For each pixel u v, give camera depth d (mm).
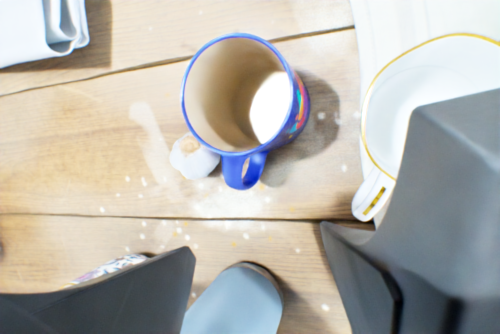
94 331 74
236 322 211
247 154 188
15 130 403
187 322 207
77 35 291
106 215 369
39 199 405
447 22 223
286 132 200
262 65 257
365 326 68
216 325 202
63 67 359
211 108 239
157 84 317
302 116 228
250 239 304
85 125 359
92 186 368
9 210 430
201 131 207
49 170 391
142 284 97
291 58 266
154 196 338
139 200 346
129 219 355
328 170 269
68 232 394
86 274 279
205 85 222
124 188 351
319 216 277
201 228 322
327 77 258
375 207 171
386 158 237
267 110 272
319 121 266
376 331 57
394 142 238
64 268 406
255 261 306
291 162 279
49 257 414
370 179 210
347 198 266
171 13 300
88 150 363
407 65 186
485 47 145
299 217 284
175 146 273
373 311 55
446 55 170
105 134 350
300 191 280
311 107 266
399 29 234
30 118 390
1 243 447
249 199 299
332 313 285
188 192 322
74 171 375
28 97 386
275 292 276
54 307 65
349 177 263
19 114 396
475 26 218
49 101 374
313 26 256
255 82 273
